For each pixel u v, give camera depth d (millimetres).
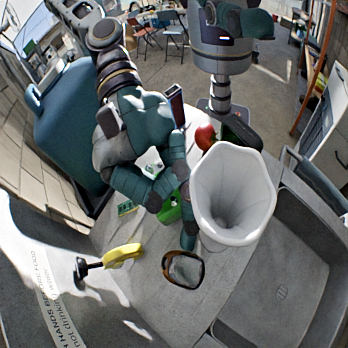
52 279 140
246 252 274
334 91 363
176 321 247
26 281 90
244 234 110
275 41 2175
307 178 324
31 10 899
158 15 1639
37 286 104
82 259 208
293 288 306
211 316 238
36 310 77
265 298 329
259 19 77
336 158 404
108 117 118
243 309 336
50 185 693
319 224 249
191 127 431
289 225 377
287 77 1614
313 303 247
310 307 246
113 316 197
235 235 115
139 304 275
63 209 679
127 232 349
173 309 259
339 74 289
